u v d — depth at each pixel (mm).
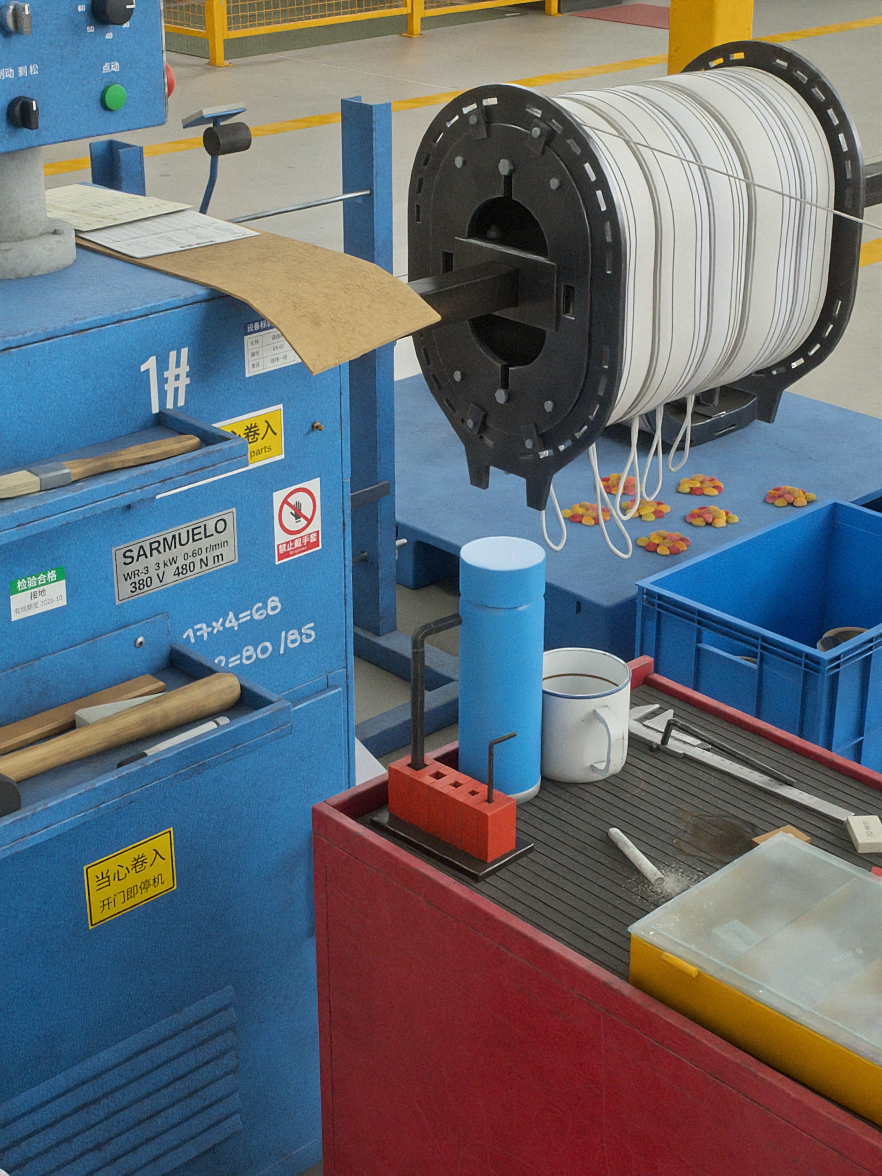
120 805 1734
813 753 1675
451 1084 1530
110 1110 2076
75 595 1857
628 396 2505
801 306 2695
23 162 1876
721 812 1597
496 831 1508
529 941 1402
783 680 3013
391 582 3582
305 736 2120
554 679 1688
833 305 2740
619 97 2492
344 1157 1687
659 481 2827
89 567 1858
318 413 2005
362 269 1916
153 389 1846
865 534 3461
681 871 1515
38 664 1843
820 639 3600
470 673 1561
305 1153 2361
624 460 4179
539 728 1595
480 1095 1505
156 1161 2160
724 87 2597
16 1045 1963
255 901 2145
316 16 10813
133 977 2049
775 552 3405
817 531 3480
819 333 2772
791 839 1544
